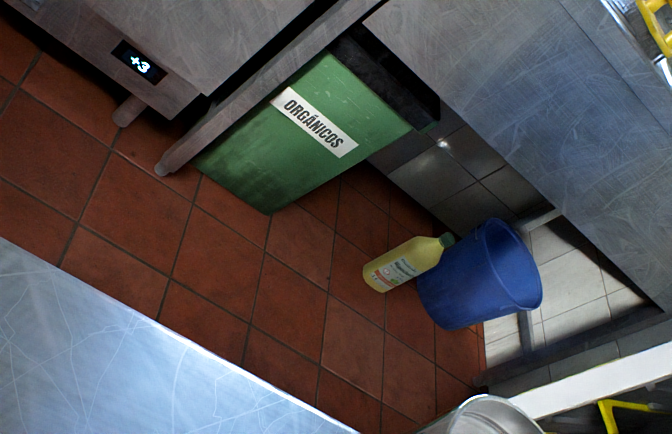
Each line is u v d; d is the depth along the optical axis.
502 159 2.090
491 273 1.823
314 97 1.380
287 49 1.237
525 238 2.271
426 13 1.128
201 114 1.587
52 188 1.271
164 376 0.198
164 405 0.194
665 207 1.398
